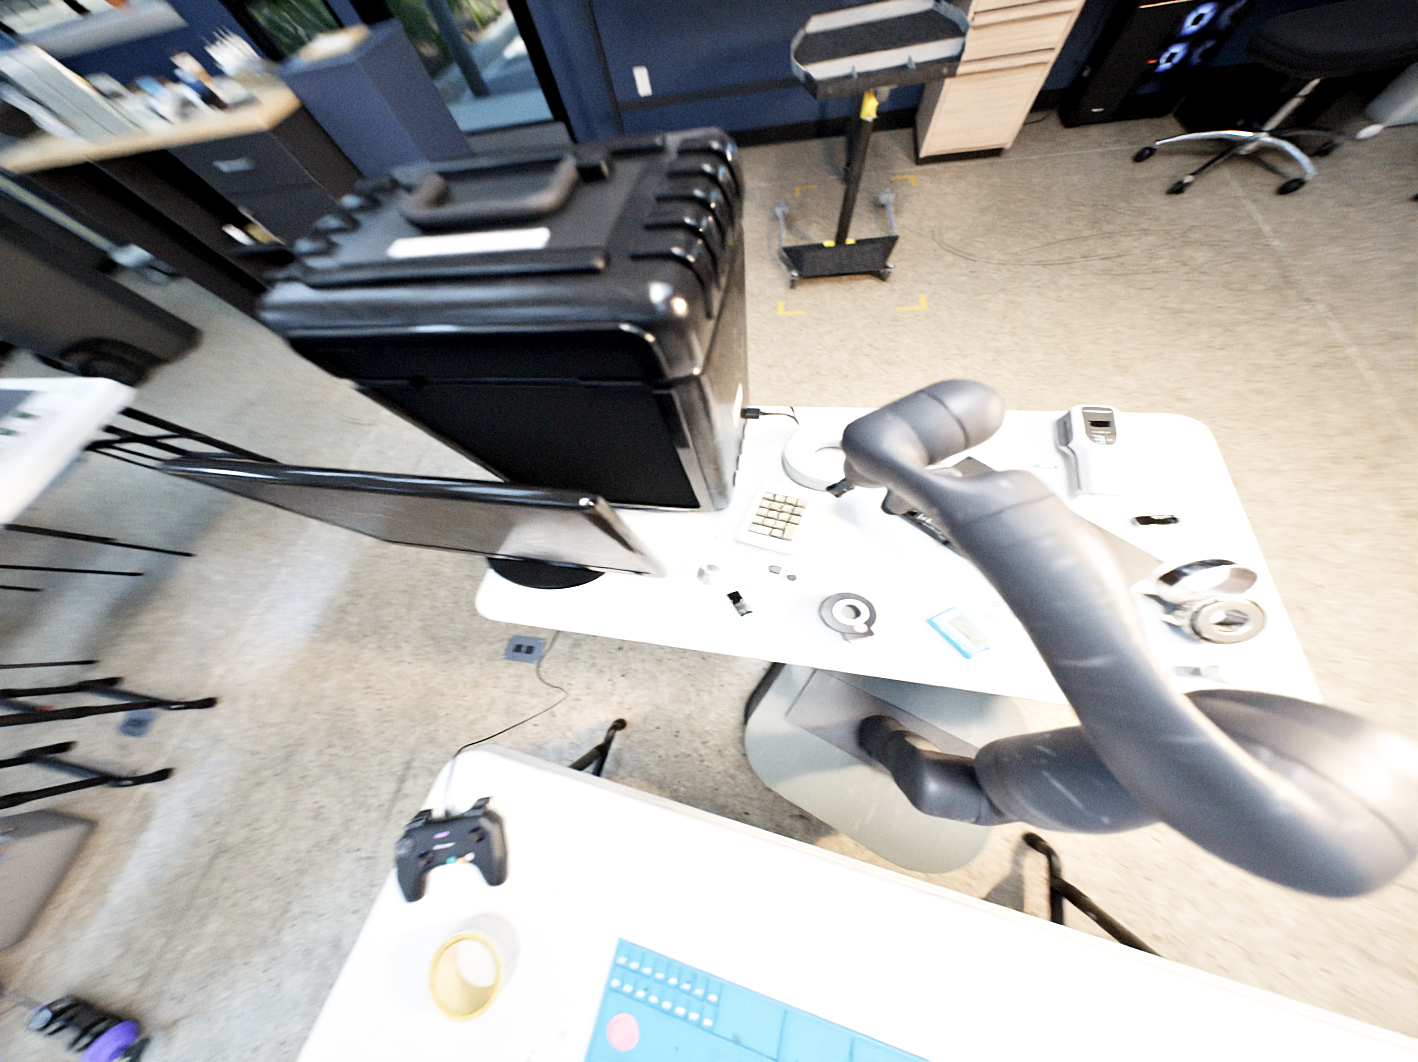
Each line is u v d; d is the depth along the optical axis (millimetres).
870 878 484
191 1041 975
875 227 1986
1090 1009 411
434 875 550
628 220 309
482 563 1460
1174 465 646
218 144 1368
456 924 522
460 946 511
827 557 665
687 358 321
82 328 2112
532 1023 469
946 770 509
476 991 483
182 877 1142
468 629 1351
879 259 1711
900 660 580
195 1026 987
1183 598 551
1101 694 222
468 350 336
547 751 1144
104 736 1380
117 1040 962
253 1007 986
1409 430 1176
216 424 2091
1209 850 207
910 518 650
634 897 506
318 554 1596
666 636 648
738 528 714
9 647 1625
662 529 736
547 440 495
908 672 572
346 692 1317
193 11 2238
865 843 730
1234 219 1649
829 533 684
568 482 646
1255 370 1335
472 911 525
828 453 755
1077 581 225
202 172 1471
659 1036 447
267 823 1172
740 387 595
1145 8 1702
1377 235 1504
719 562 691
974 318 1624
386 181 403
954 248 1830
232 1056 951
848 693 834
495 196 358
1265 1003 403
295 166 1409
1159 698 202
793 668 880
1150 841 877
